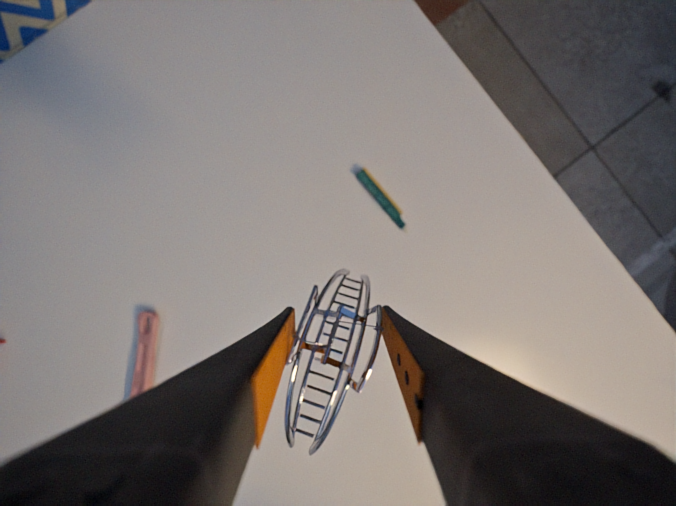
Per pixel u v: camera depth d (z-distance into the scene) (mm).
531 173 424
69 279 400
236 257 407
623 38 1402
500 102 1373
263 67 418
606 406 414
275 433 400
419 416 74
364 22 425
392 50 425
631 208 1372
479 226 419
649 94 1395
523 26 1390
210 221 408
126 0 416
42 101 408
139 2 417
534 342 415
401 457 403
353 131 419
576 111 1382
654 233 1370
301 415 135
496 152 423
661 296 1360
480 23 1384
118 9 416
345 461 401
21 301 397
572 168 1371
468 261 416
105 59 412
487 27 1385
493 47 1382
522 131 1371
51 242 401
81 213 404
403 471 403
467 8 1385
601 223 1365
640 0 1411
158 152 410
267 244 409
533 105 1377
